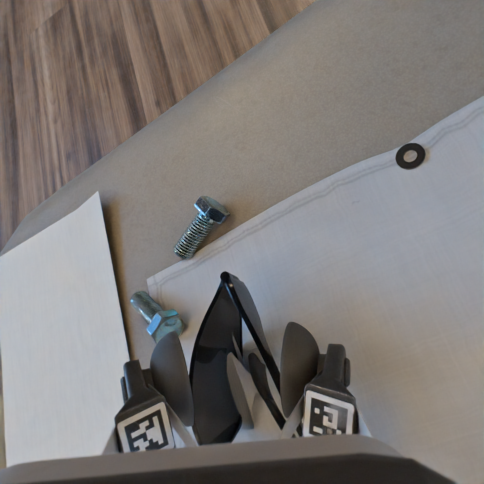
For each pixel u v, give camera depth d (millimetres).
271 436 242
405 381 221
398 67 268
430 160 243
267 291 267
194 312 287
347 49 289
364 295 241
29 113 1507
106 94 1350
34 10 1662
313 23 309
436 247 230
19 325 356
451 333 217
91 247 340
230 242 288
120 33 1394
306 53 303
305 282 258
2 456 329
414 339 224
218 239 293
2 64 1667
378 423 222
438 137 245
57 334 335
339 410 177
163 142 344
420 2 274
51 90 1484
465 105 243
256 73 319
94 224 344
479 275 218
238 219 291
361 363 233
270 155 293
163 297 301
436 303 224
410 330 226
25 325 353
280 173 286
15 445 326
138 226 331
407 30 273
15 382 342
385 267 239
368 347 233
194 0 1278
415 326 225
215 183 308
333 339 242
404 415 218
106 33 1427
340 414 177
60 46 1525
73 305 335
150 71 1287
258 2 1164
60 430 310
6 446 330
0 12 1774
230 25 1189
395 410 220
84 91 1403
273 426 242
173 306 296
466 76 247
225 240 290
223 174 307
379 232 246
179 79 1224
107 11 1454
